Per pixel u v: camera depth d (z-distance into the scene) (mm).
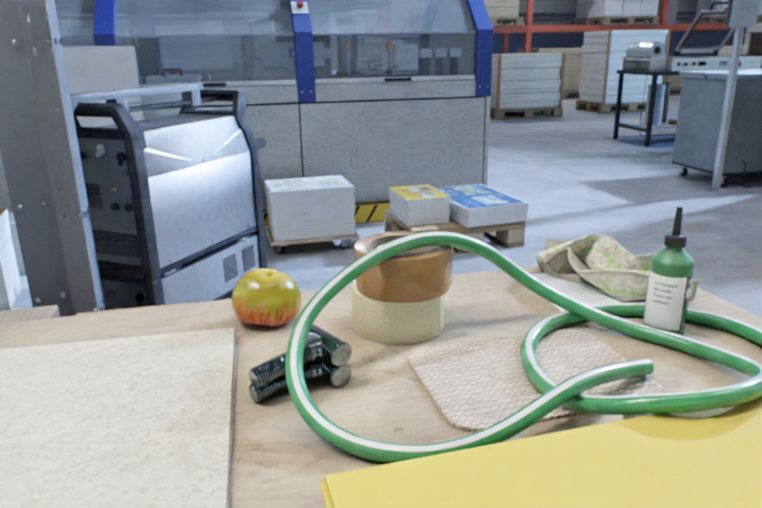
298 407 535
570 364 638
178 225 2037
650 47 6297
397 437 530
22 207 1814
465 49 3723
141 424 537
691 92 4787
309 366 611
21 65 1727
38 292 1901
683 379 613
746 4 4116
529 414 507
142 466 483
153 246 1933
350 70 3705
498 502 412
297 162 3690
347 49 3576
